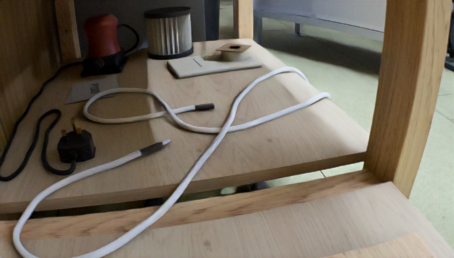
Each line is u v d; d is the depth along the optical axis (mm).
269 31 2113
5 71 579
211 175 400
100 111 570
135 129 507
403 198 343
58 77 764
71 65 841
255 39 1729
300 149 445
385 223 312
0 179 380
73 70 805
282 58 1563
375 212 328
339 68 1435
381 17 1177
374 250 258
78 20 979
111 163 411
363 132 480
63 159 420
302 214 334
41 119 541
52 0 927
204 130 486
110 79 710
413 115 334
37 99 641
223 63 745
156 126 513
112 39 749
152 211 370
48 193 360
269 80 677
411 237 265
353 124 503
